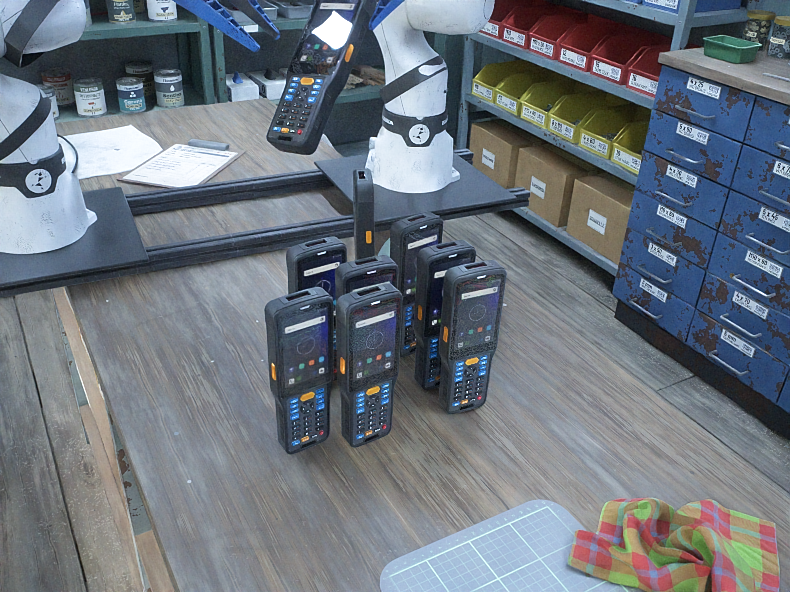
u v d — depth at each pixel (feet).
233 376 3.203
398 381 3.215
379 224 4.397
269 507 2.593
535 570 2.399
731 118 7.122
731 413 7.855
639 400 3.165
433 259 2.828
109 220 4.143
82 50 10.427
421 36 4.434
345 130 13.045
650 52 8.799
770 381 7.403
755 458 7.288
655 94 8.529
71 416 7.443
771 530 2.583
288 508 2.592
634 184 9.006
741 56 7.285
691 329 8.133
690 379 8.329
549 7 10.802
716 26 8.874
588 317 9.337
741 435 7.566
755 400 7.771
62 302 6.054
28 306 9.088
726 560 2.257
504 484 2.726
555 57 9.838
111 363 3.249
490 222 11.537
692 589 2.336
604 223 9.728
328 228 4.244
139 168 5.036
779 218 6.914
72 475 6.774
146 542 4.067
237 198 4.702
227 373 3.219
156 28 9.541
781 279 7.043
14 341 8.471
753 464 7.220
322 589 2.321
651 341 8.879
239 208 4.613
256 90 10.789
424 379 3.119
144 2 10.525
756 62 7.424
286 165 5.229
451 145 4.669
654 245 8.317
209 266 3.994
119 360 3.269
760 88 6.757
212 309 3.640
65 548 6.093
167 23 9.677
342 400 2.780
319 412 2.783
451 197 4.575
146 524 4.101
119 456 3.802
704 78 7.293
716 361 7.933
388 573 2.369
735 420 7.761
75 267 3.695
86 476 6.770
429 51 4.377
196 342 3.403
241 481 2.691
